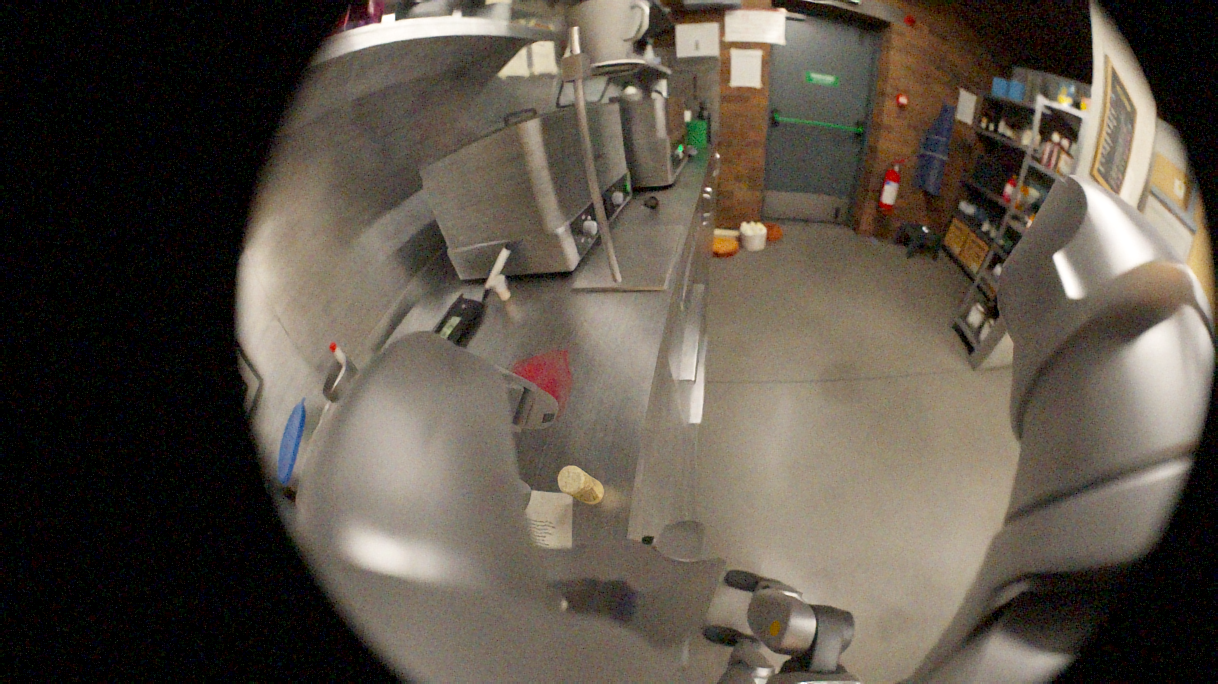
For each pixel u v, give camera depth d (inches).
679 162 31.23
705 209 49.17
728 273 77.80
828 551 29.50
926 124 64.83
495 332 12.68
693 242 23.87
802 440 43.30
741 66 59.63
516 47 12.05
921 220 91.02
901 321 64.09
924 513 31.11
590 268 16.44
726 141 76.81
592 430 9.21
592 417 9.60
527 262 15.42
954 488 32.95
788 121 76.29
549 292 15.24
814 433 44.13
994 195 60.38
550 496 7.14
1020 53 29.36
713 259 83.15
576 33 6.22
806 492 36.73
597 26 7.35
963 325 56.55
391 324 11.17
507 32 8.61
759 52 56.20
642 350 12.11
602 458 8.45
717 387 51.26
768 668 10.77
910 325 63.02
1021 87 32.52
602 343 12.35
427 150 11.97
